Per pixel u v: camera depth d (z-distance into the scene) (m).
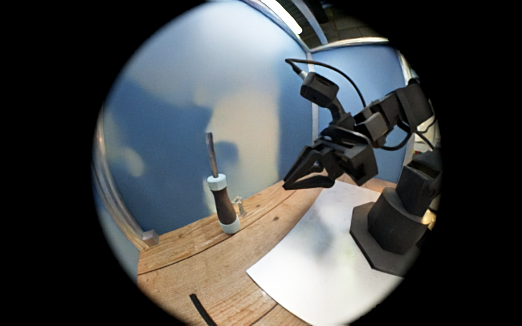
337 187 0.292
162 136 0.110
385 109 0.064
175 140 0.131
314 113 0.500
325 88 0.084
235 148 0.229
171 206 0.139
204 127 0.166
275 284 0.072
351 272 0.059
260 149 0.286
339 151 0.087
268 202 0.270
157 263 0.057
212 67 0.128
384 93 0.186
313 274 0.077
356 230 0.118
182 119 0.130
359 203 0.195
